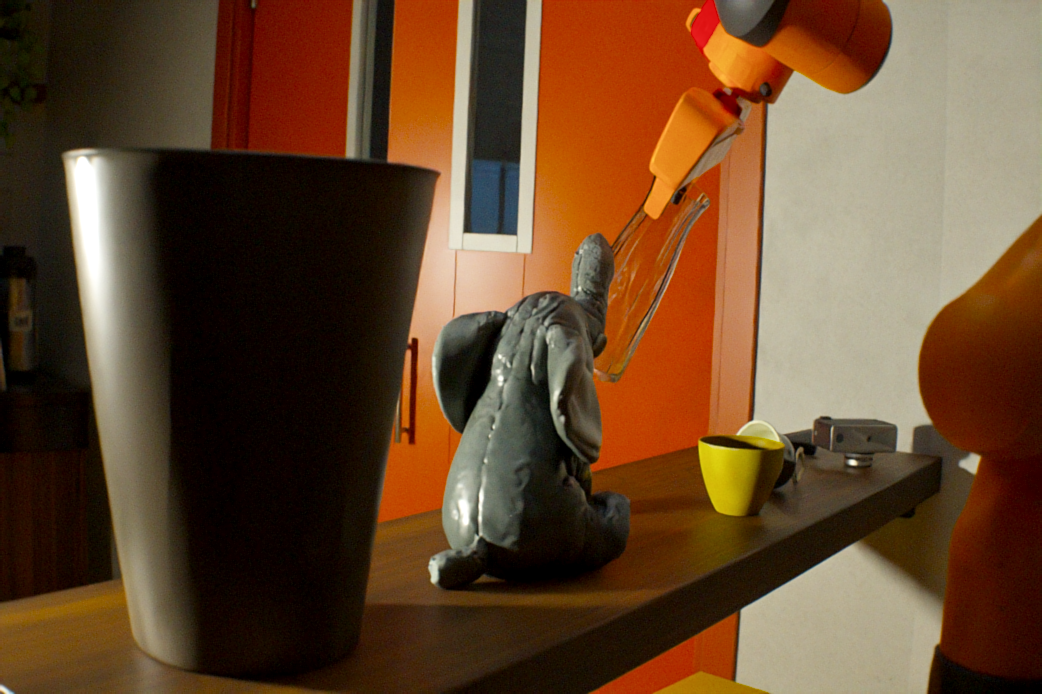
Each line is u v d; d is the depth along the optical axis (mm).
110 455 701
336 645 736
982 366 672
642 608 908
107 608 799
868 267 1759
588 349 1010
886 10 967
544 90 2026
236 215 658
